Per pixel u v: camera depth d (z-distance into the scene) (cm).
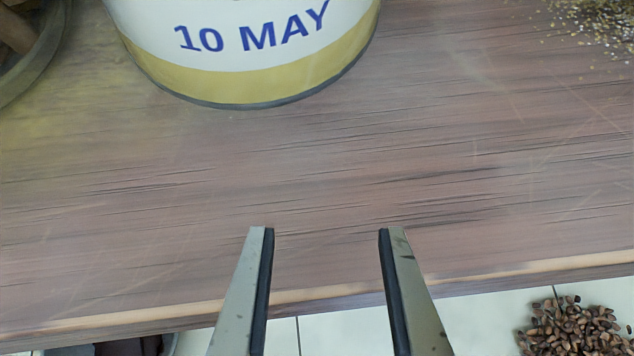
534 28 19.0
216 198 16.1
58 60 18.9
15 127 17.6
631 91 17.5
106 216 16.0
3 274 15.2
